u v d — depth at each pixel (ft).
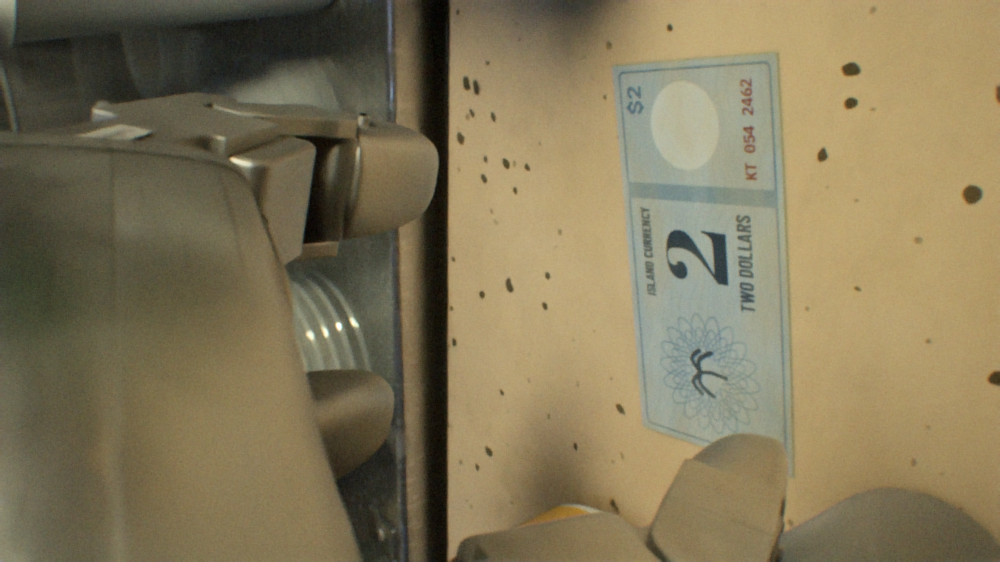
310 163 0.458
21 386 0.184
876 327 0.738
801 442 0.834
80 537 0.167
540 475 1.215
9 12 1.092
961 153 0.640
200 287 0.231
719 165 0.829
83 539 0.167
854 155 0.714
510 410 1.234
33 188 0.249
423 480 1.466
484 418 1.296
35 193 0.246
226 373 0.212
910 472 0.744
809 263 0.777
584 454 1.120
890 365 0.735
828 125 0.726
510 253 1.138
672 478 0.997
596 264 1.009
